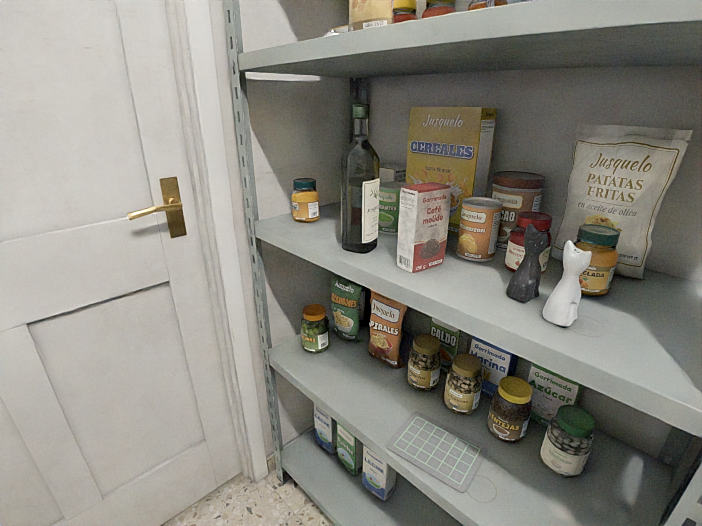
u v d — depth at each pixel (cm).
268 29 88.1
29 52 64.9
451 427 84.0
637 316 52.2
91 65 72.1
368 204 70.3
